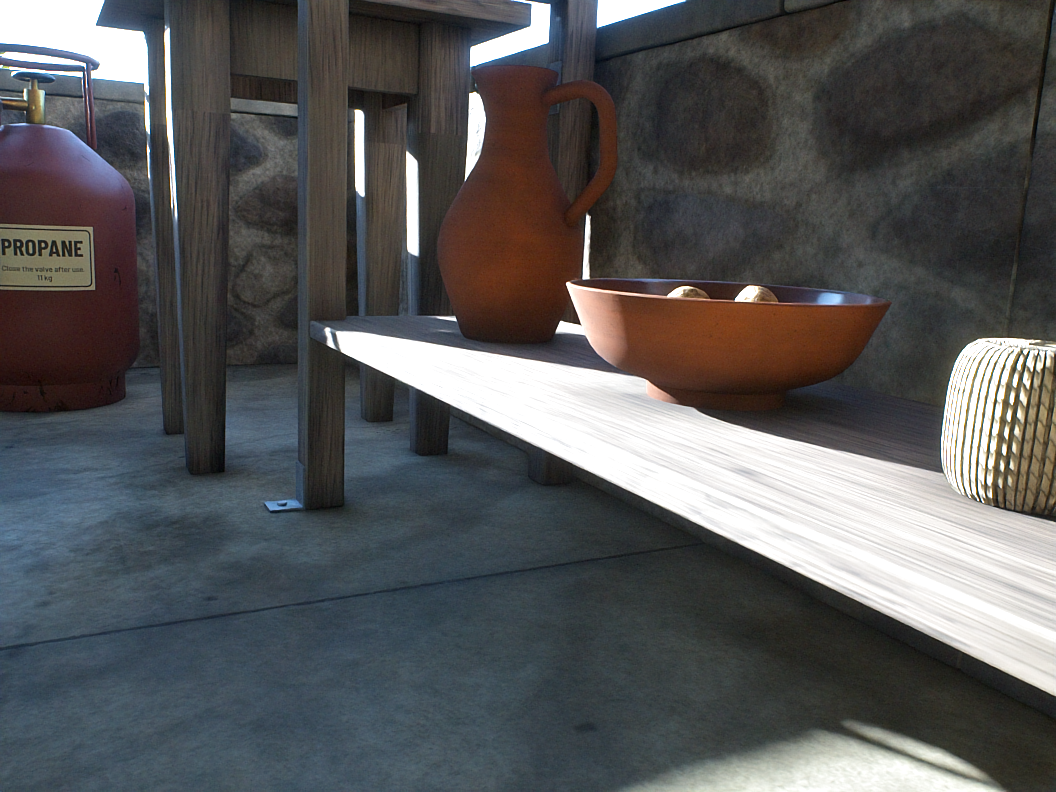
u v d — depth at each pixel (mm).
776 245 893
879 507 406
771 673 721
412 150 1277
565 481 1223
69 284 1464
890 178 771
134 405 1587
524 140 881
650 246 1074
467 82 1252
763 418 591
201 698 646
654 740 619
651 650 751
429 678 689
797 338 554
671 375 588
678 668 722
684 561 957
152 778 553
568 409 591
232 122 1948
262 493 1123
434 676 692
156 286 1377
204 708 633
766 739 626
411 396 1350
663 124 1042
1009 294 684
